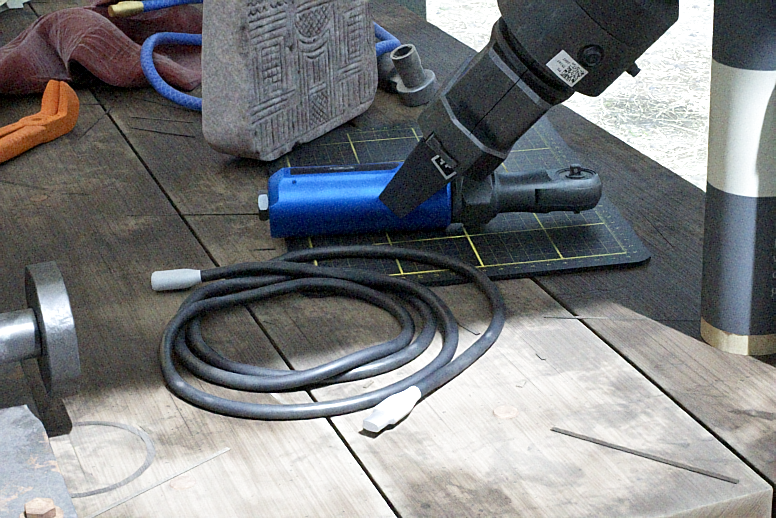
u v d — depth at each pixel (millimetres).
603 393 838
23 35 1419
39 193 1146
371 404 831
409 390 827
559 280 971
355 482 766
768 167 827
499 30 961
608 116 3970
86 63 1338
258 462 787
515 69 949
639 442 790
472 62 990
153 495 763
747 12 799
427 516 737
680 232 1031
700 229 1034
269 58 1147
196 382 868
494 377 860
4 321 791
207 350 885
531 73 950
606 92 4148
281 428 817
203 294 941
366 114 1279
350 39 1232
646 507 736
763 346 868
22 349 792
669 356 873
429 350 892
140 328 933
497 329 898
